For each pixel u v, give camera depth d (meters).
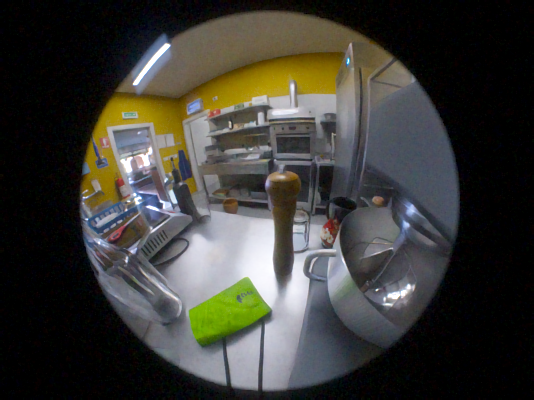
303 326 0.141
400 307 0.100
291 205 0.177
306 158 1.547
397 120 0.060
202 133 3.036
